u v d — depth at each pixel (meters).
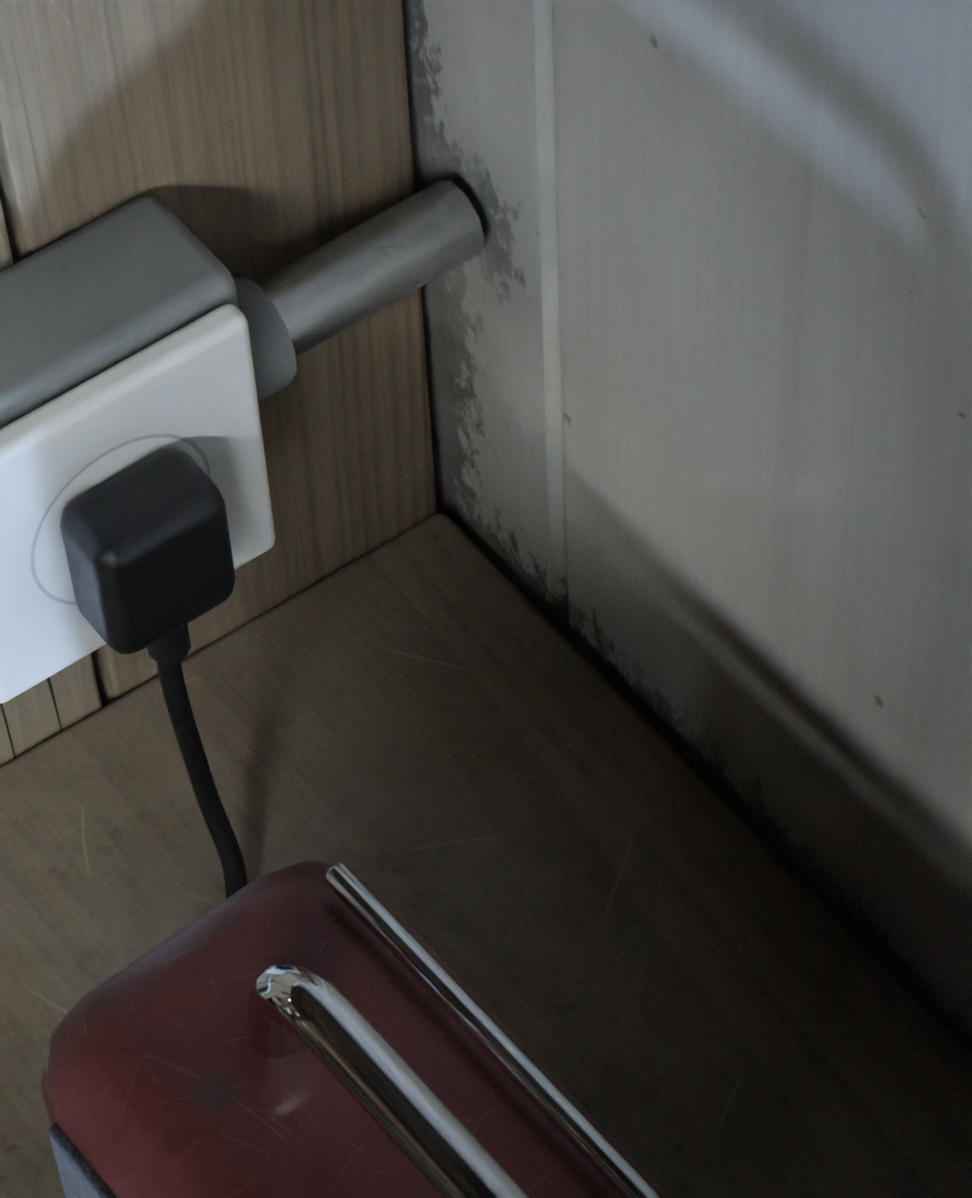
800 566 0.800
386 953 0.698
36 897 0.904
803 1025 0.848
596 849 0.889
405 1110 0.633
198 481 0.790
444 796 0.906
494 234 0.858
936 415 0.712
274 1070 0.682
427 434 0.946
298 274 0.841
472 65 0.823
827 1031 0.846
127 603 0.792
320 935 0.700
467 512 0.966
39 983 0.887
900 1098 0.832
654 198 0.773
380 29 0.830
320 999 0.650
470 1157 0.625
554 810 0.899
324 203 0.860
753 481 0.799
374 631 0.944
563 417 0.875
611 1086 0.845
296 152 0.842
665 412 0.822
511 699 0.923
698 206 0.757
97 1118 0.688
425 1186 0.661
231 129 0.823
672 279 0.785
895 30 0.655
